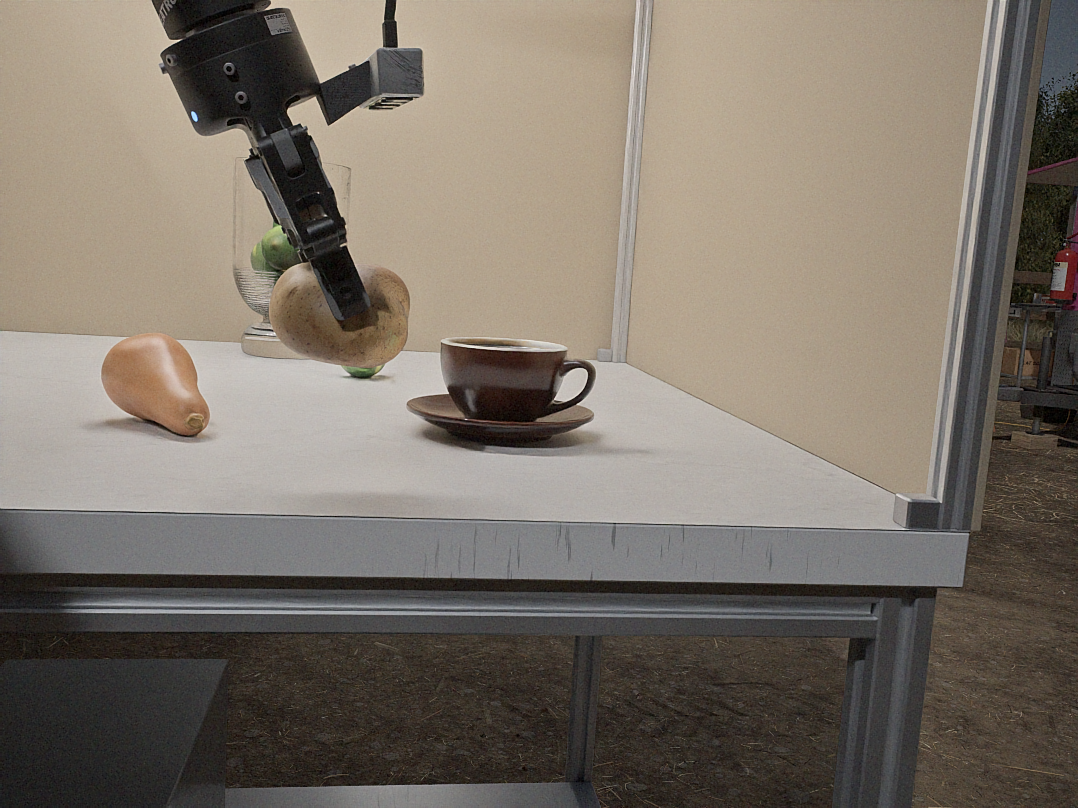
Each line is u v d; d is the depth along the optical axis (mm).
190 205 1370
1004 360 9512
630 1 1412
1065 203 16439
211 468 627
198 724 1016
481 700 2313
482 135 1411
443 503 576
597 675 1510
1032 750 2250
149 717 1024
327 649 2550
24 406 802
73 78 1327
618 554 561
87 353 1173
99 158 1346
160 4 533
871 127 736
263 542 532
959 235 579
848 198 767
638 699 2372
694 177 1168
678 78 1254
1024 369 9354
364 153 1392
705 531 566
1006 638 2954
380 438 762
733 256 1021
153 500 543
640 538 561
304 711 2206
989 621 3094
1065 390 6578
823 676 2582
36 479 573
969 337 571
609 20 1412
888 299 699
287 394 954
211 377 1038
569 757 1534
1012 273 569
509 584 565
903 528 587
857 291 746
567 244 1451
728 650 2715
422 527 543
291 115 1371
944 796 2022
